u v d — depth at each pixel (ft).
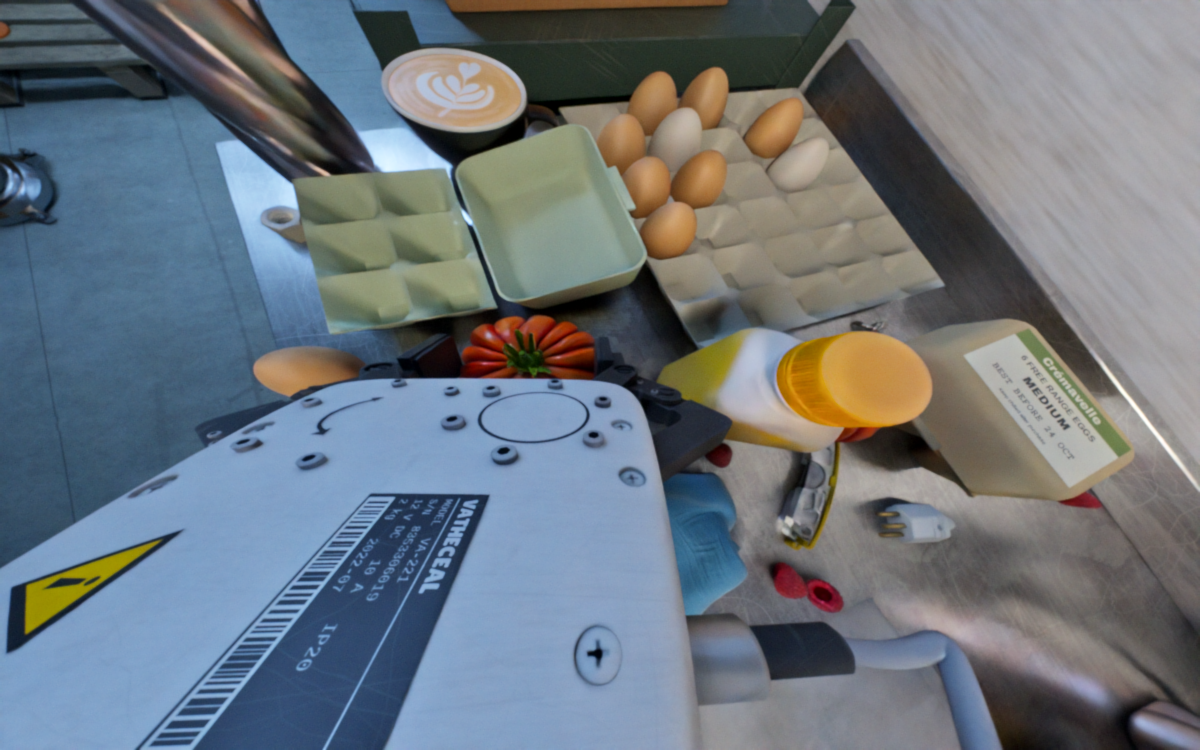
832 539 0.694
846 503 0.719
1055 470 0.550
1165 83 0.566
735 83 1.021
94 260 3.196
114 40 3.386
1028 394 0.583
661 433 0.284
